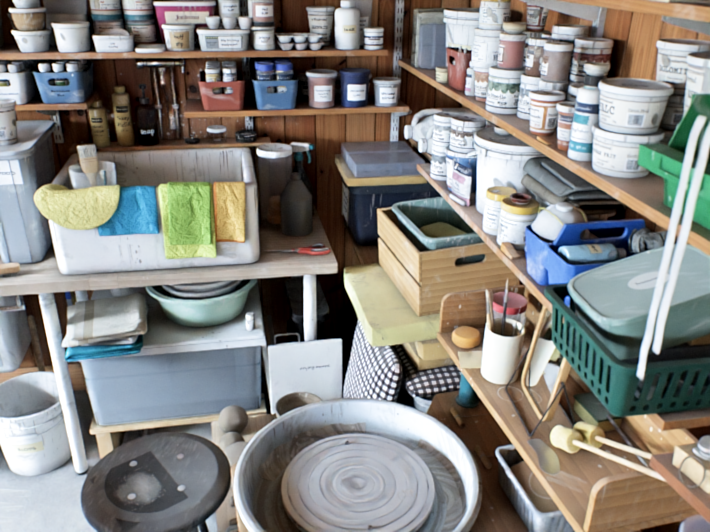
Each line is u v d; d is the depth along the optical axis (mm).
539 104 1367
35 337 2419
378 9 2319
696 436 1329
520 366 1569
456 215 2101
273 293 2705
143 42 2115
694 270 1070
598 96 1178
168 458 1558
